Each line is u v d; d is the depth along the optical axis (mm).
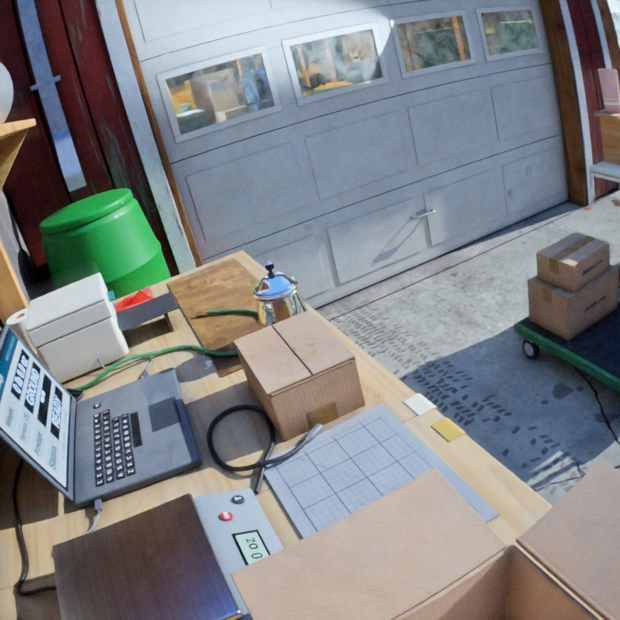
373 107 2922
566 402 1973
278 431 856
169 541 625
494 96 3203
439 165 3212
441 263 3351
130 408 1009
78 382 1188
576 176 3581
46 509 812
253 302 1336
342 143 2918
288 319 1003
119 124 2295
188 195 2694
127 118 2300
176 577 570
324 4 2616
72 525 768
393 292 3169
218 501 706
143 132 2332
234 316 1292
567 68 3197
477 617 443
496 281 2977
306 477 765
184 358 1174
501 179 3438
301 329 958
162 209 2484
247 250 2915
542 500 613
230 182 2751
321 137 2860
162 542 625
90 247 1968
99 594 558
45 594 637
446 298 2950
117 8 2103
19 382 873
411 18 2817
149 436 915
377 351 2660
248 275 1498
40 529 768
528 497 625
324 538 465
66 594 561
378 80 2872
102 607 538
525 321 2257
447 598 400
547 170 3577
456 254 3414
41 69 2013
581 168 3501
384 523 467
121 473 836
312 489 741
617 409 1838
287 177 2862
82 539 650
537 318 2191
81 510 798
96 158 2305
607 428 1773
